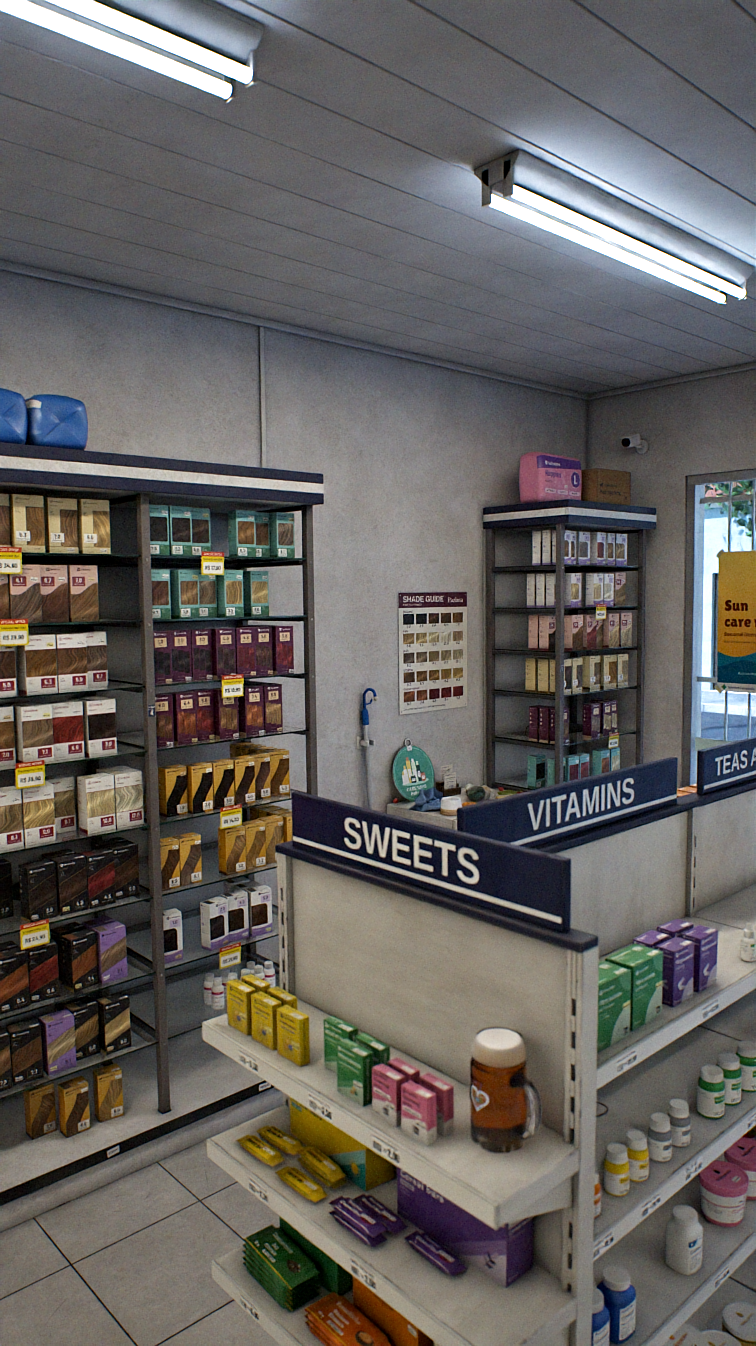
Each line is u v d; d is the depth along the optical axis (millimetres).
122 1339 2216
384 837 1622
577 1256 1350
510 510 4424
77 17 1692
